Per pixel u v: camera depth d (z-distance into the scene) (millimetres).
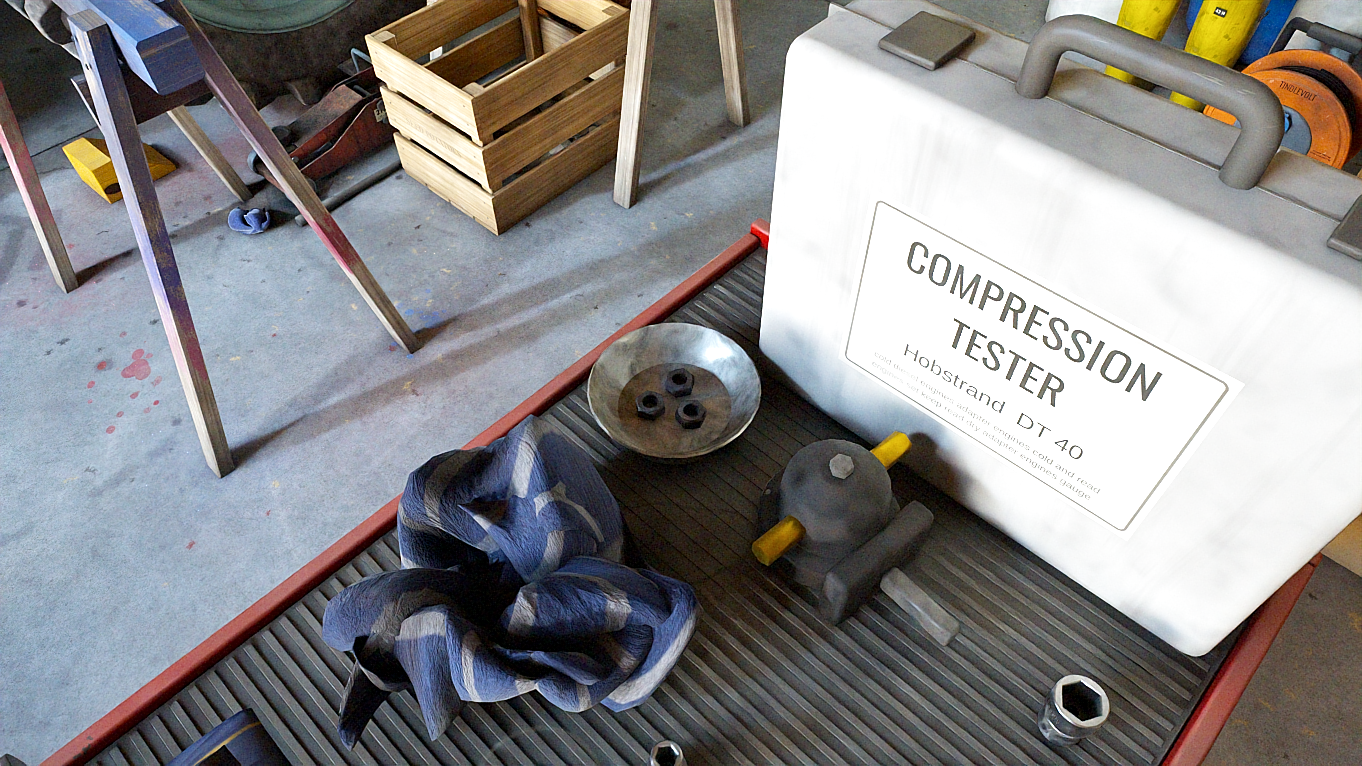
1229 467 443
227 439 1712
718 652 553
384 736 524
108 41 1131
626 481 629
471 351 1841
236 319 1901
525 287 1951
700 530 606
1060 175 416
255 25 2116
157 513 1614
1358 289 364
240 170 2205
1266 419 414
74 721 1389
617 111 2149
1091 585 564
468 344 1853
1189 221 391
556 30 2181
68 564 1553
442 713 502
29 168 1765
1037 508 557
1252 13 1939
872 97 462
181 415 1748
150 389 1788
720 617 568
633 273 1975
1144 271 413
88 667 1441
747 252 767
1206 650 533
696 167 2196
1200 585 501
